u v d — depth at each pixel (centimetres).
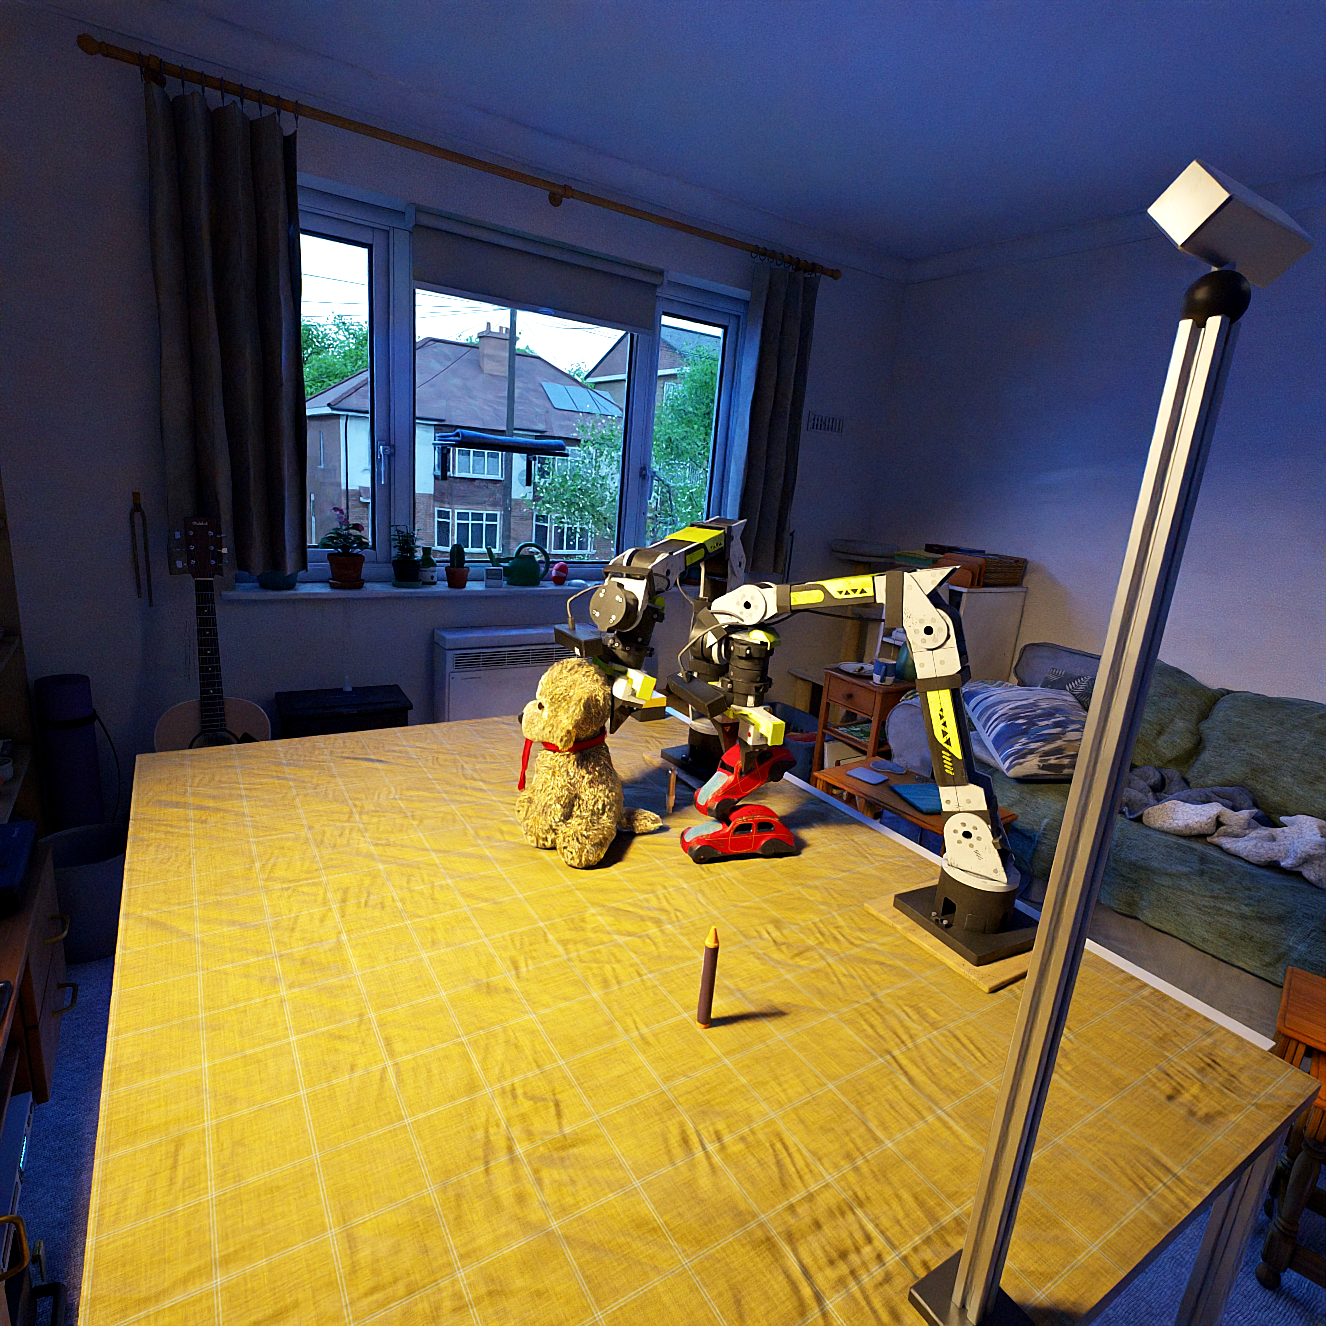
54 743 213.2
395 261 255.1
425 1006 77.1
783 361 321.1
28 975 127.6
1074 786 42.6
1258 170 233.4
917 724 272.3
